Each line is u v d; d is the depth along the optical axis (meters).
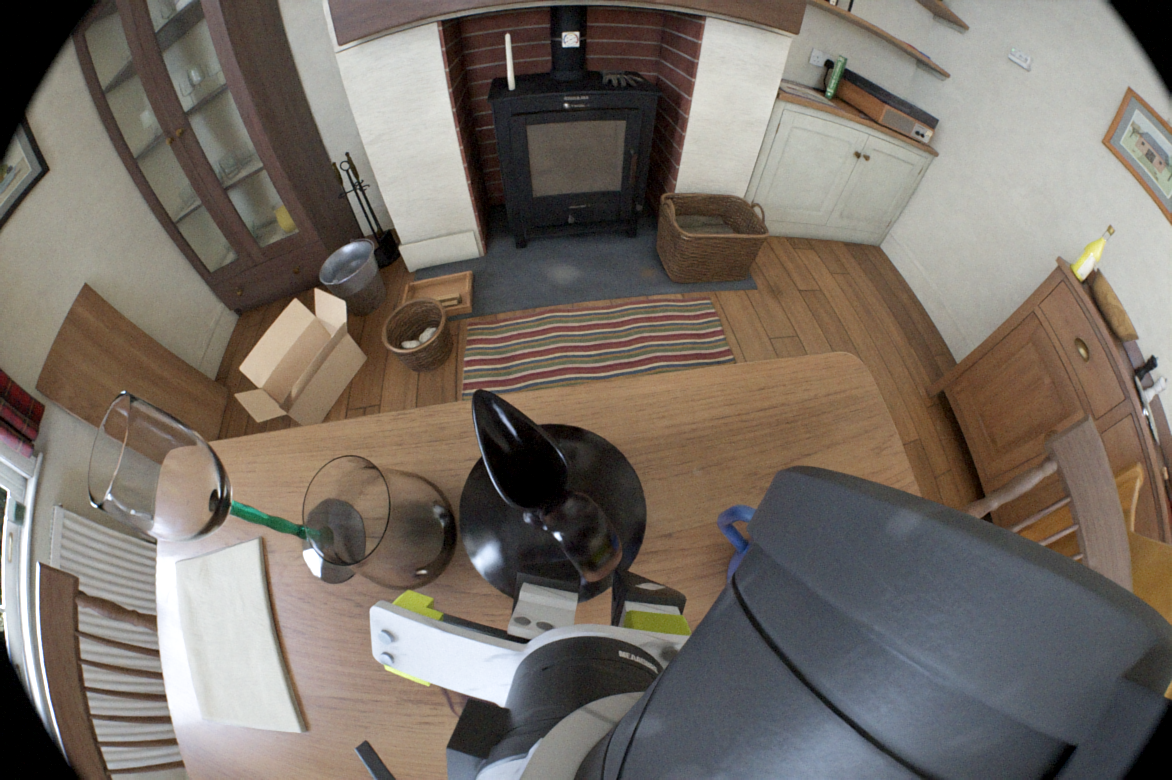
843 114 0.998
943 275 1.353
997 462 0.875
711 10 0.598
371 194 1.408
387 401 1.143
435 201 1.186
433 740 0.180
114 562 0.359
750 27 0.719
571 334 1.287
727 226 1.411
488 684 0.099
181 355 0.924
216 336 1.161
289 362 1.065
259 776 0.110
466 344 1.251
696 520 0.275
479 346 1.248
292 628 0.204
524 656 0.100
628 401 0.322
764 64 0.846
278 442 0.285
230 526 0.236
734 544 0.241
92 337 0.375
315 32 0.616
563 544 0.107
